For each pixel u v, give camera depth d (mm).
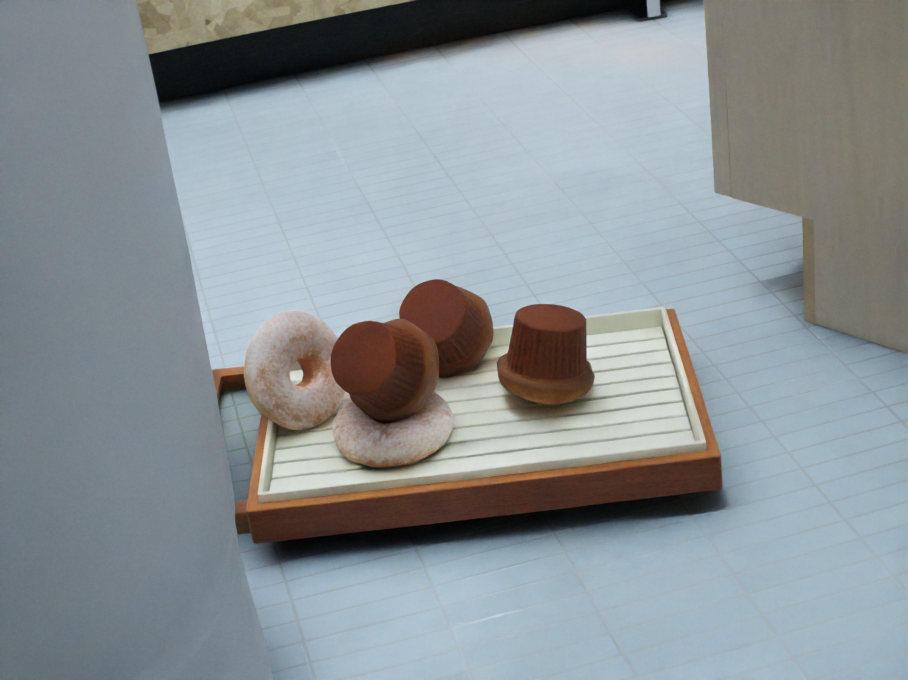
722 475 1229
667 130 1858
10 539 781
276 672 1086
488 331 1324
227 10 2066
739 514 1181
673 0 2295
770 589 1099
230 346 1515
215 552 916
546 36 2215
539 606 1116
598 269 1563
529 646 1079
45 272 753
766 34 1324
